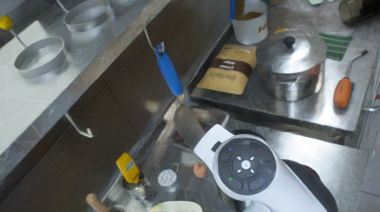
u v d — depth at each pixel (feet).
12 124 1.500
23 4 2.196
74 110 2.776
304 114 3.505
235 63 4.070
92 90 2.900
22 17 2.207
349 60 3.871
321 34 4.269
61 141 2.727
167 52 3.728
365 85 3.554
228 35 4.764
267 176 1.215
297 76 3.391
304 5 4.882
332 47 4.074
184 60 4.061
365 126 6.495
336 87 3.509
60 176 2.792
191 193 3.212
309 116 3.470
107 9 1.972
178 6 3.729
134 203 3.307
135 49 3.264
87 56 1.739
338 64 3.874
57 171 2.754
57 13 2.240
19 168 2.451
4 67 1.904
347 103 3.373
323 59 3.417
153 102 3.696
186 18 3.913
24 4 2.201
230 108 3.953
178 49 3.902
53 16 2.223
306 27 4.512
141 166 3.609
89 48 1.792
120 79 3.171
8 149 1.398
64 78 1.651
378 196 5.518
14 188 2.452
